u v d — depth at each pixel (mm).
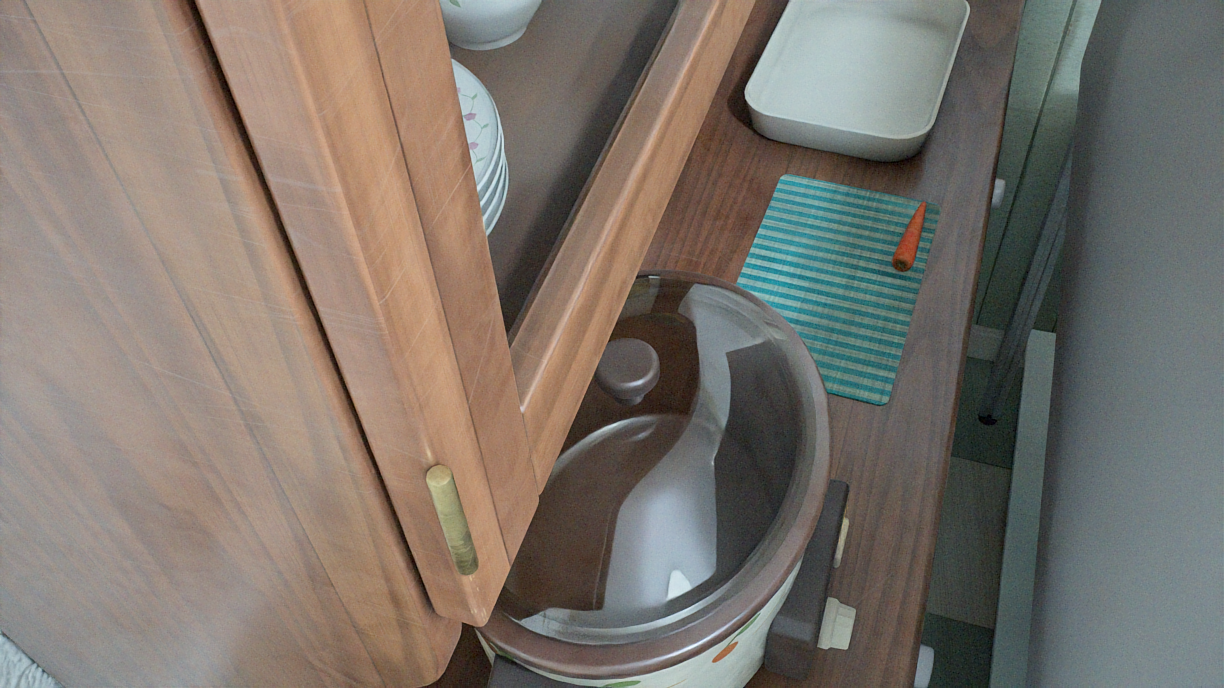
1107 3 1271
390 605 356
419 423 268
